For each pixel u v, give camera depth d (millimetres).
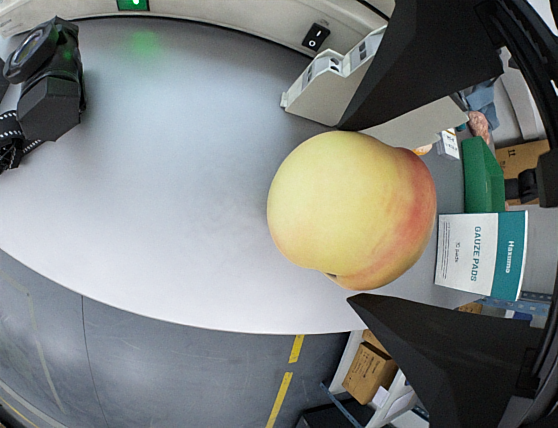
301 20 101
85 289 89
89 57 88
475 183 205
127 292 99
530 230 442
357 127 85
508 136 421
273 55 136
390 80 54
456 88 50
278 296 129
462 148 229
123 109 101
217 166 120
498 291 105
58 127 66
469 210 212
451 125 97
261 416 865
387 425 700
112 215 99
